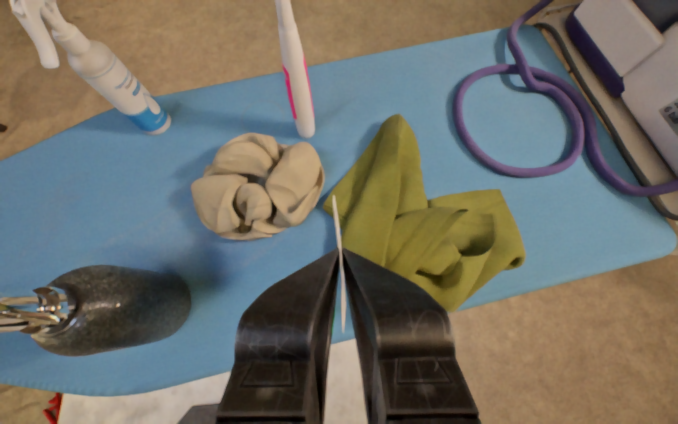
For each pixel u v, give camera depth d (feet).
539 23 1.542
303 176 1.061
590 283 3.897
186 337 1.039
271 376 0.209
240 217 1.153
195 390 1.337
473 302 1.071
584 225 1.159
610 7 1.266
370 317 0.236
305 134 1.277
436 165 1.261
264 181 1.164
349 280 0.380
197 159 1.290
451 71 1.440
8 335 1.050
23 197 1.239
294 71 0.933
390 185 1.098
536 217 1.173
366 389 0.301
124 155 1.302
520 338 3.679
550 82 1.384
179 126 1.352
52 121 4.944
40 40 0.822
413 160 1.232
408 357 0.218
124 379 0.996
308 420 0.198
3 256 1.151
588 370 3.546
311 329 0.221
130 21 5.747
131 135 1.339
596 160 1.221
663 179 1.226
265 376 0.209
